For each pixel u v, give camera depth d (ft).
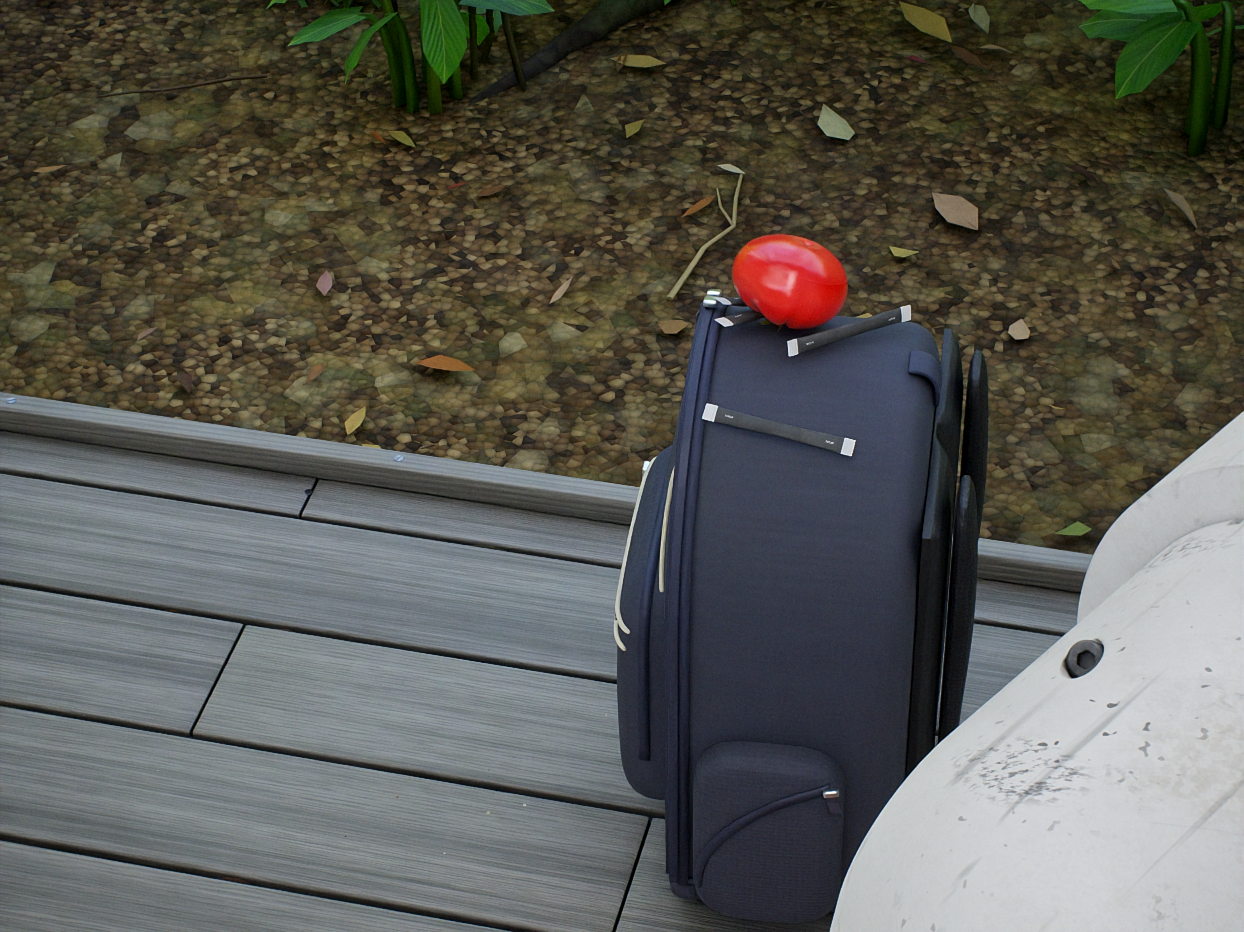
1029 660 8.601
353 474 9.211
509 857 8.043
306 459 9.220
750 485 7.110
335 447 9.226
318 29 11.713
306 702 8.508
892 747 7.392
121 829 8.141
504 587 8.871
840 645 7.173
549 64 12.212
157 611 8.810
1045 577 8.799
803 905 7.607
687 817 7.589
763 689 7.279
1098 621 1.722
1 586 8.904
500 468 9.138
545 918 7.875
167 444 9.322
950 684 7.421
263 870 8.019
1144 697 1.612
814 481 7.096
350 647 8.681
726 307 7.508
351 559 8.975
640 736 7.648
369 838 8.103
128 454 9.370
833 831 7.439
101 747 8.382
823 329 7.384
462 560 8.965
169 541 9.050
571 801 8.227
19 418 9.407
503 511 9.136
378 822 8.148
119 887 7.980
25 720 8.469
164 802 8.216
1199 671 1.623
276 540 9.046
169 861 8.051
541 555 9.004
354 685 8.559
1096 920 1.496
